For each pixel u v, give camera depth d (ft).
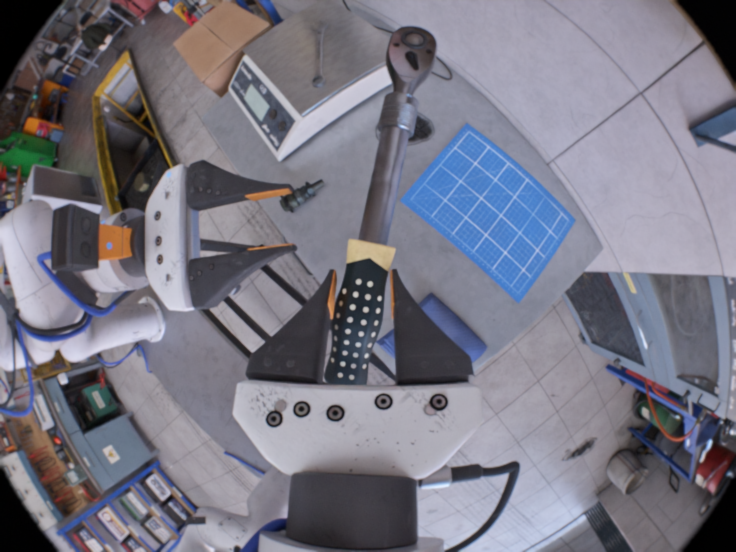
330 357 0.636
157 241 0.583
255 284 4.803
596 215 1.402
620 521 2.596
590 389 4.070
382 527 0.227
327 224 1.746
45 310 0.380
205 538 0.885
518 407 4.286
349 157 1.713
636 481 3.053
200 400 1.964
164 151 4.899
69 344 1.024
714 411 0.763
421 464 0.306
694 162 0.456
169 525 4.079
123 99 7.390
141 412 5.511
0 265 0.287
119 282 0.574
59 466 2.514
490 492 4.387
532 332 4.225
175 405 5.257
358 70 1.363
